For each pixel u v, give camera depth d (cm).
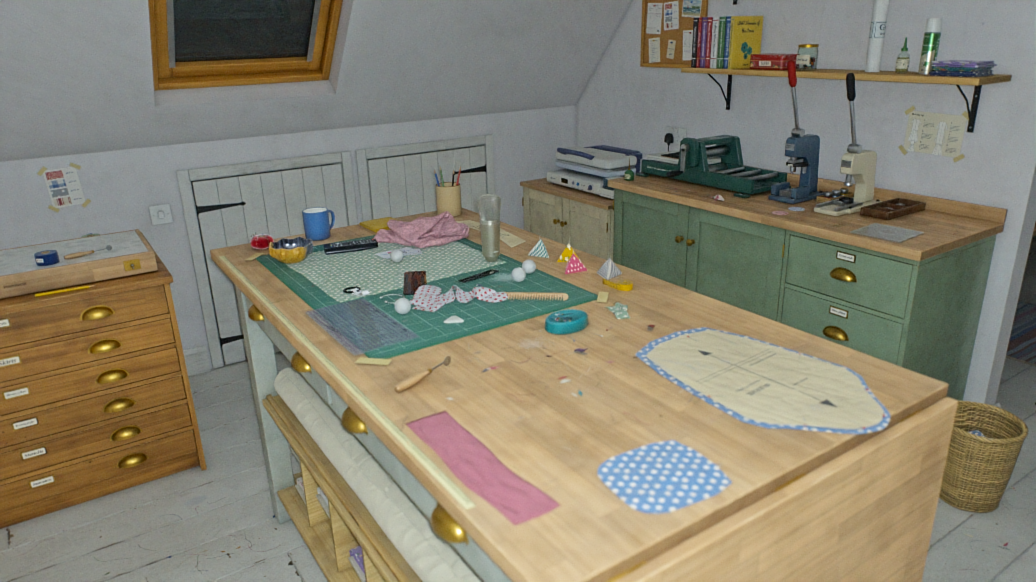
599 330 157.5
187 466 272.8
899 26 270.2
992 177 254.5
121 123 297.9
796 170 319.9
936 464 131.5
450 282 189.0
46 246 257.9
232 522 243.0
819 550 114.4
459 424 121.2
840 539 117.5
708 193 309.1
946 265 239.9
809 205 284.4
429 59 348.6
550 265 201.5
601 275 191.6
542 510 99.0
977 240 244.6
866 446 116.3
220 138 329.5
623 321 161.9
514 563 89.5
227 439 293.3
